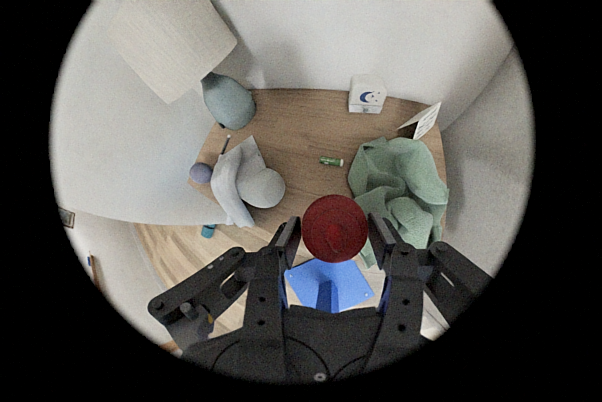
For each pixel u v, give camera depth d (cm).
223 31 17.8
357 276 58.9
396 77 24.5
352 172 22.1
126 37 6.8
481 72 9.6
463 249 9.8
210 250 91.1
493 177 8.3
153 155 42.2
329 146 28.3
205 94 27.4
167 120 47.1
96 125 17.1
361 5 14.6
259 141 33.8
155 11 7.4
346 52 24.5
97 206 15.0
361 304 46.8
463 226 13.0
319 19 19.7
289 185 26.8
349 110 30.2
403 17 13.0
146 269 73.7
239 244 90.0
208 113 69.3
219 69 40.2
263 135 34.4
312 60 29.3
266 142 33.1
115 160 25.4
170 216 49.3
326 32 21.8
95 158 17.1
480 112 13.3
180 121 53.7
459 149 21.1
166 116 46.3
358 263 64.3
